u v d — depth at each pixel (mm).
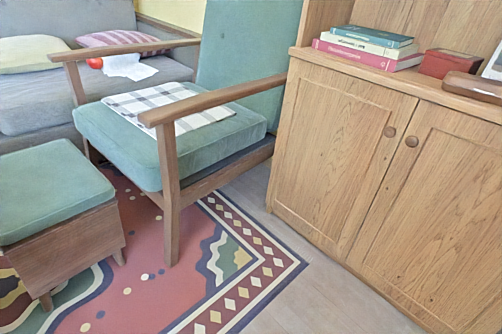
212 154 982
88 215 792
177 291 947
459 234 712
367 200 872
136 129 954
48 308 850
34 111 1098
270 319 905
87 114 1037
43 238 728
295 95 935
